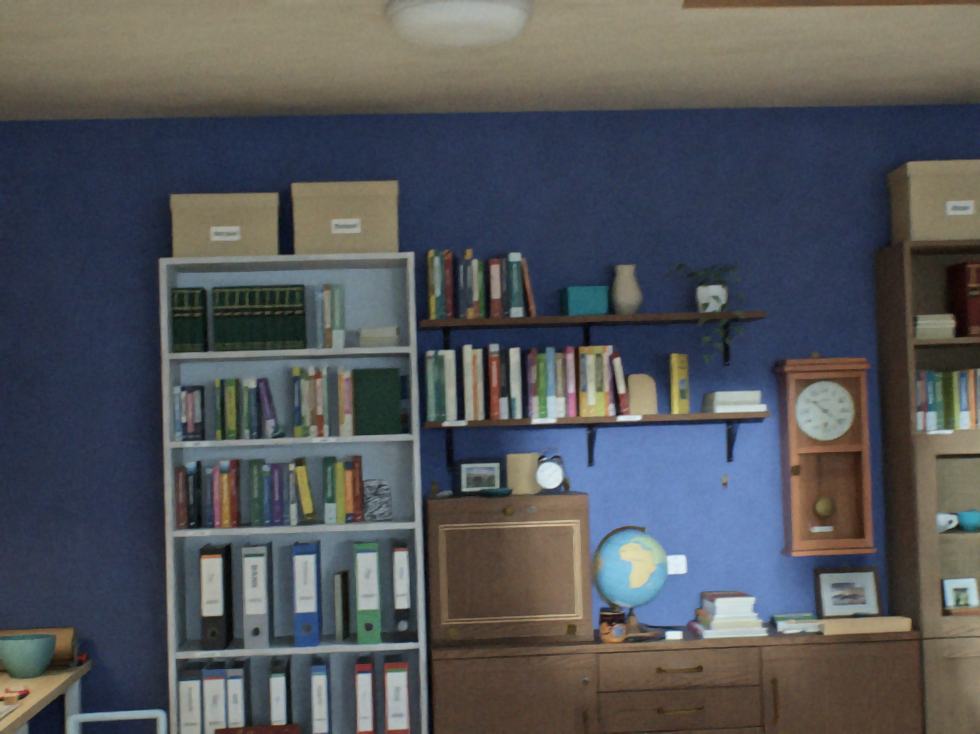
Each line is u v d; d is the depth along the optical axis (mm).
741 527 5486
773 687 5091
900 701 5118
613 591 5179
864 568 5489
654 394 5316
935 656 5167
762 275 5525
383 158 5449
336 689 5354
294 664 5348
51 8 3991
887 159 5571
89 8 4002
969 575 5519
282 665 5345
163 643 5335
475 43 4103
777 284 5527
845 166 5560
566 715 5042
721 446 5492
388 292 5418
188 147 5405
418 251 5445
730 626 5163
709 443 5489
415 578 5387
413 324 5101
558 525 5129
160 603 5340
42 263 5356
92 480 5340
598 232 5491
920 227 5269
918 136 5582
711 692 5077
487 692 5028
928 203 5272
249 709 5252
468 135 5473
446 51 4577
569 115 5500
